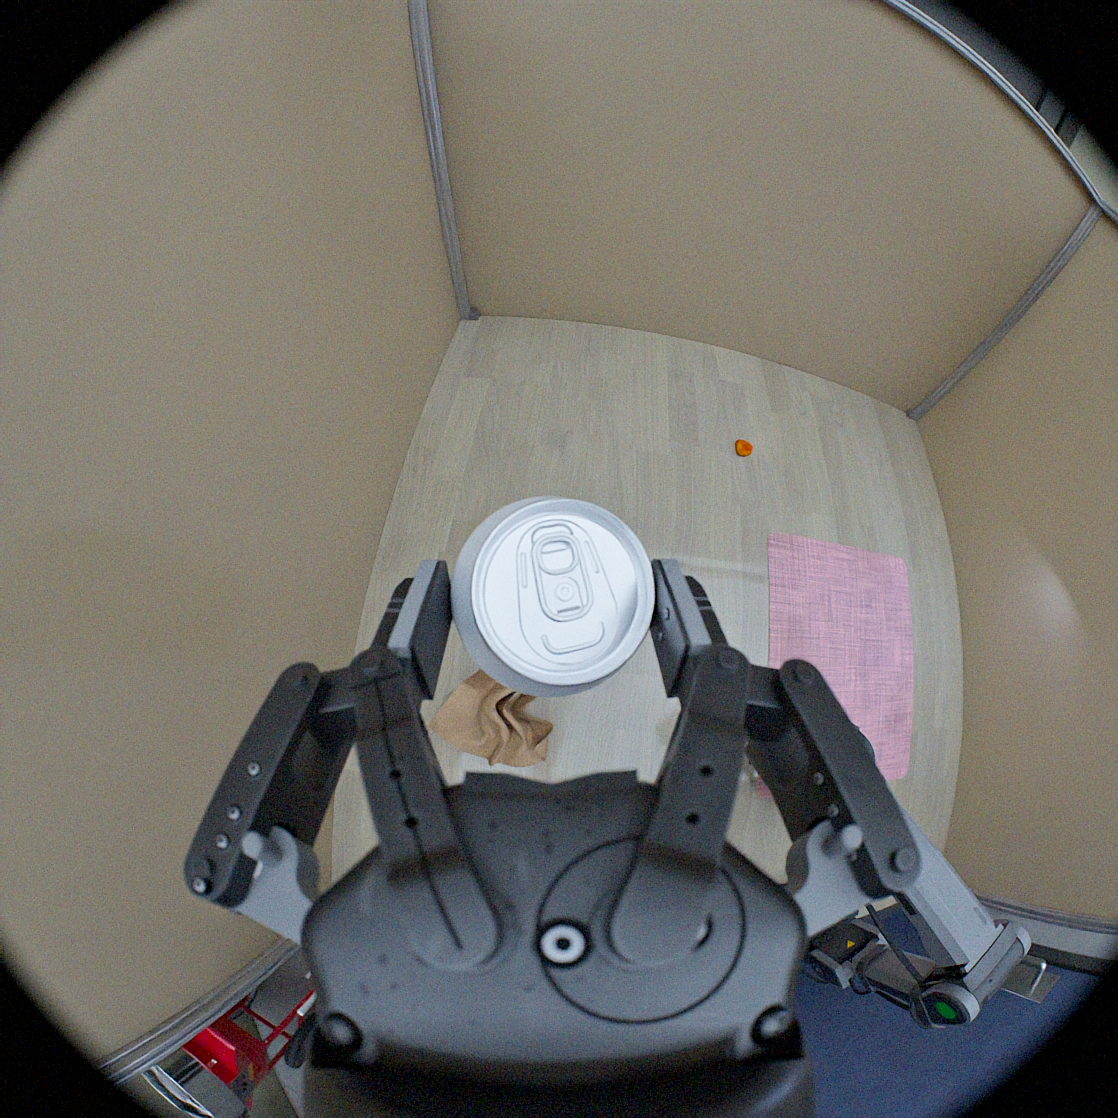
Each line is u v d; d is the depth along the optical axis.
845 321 0.569
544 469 0.627
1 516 0.053
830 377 0.724
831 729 0.065
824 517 0.618
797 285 0.536
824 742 0.063
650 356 0.716
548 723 0.486
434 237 0.507
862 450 0.674
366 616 0.547
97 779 0.109
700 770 0.059
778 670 0.080
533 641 0.109
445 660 0.532
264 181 0.160
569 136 0.358
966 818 0.388
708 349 0.733
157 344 0.144
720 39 0.149
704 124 0.299
